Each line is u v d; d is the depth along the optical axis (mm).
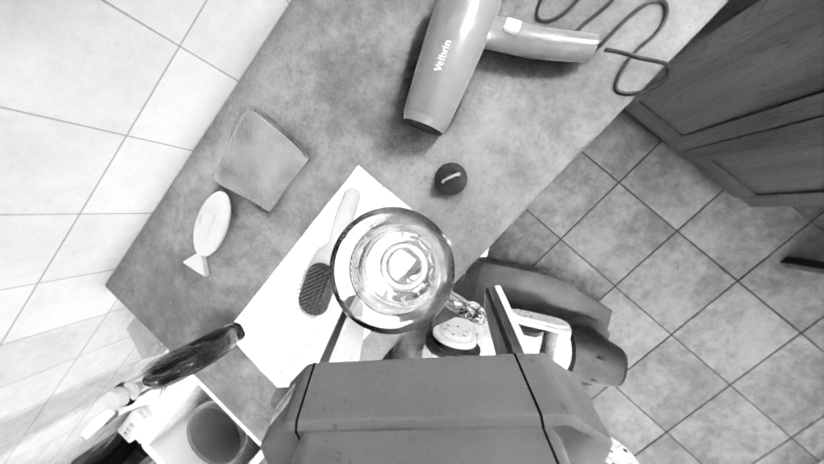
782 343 1067
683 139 924
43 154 344
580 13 382
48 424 756
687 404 1139
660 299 1120
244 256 502
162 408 1127
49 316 516
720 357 1105
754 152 794
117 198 456
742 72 655
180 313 536
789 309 1053
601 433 87
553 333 916
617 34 377
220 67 436
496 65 405
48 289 476
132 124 397
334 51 441
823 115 608
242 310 513
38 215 387
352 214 444
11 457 733
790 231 1029
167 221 522
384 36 427
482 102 413
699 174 1058
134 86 367
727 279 1076
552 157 404
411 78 426
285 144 445
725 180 939
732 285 1077
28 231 391
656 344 1138
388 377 101
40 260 432
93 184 413
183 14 354
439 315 1077
